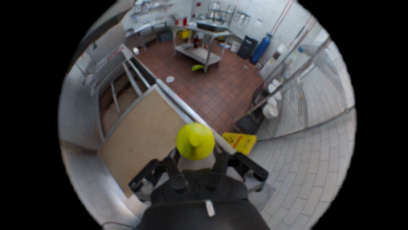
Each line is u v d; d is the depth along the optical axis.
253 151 0.938
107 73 0.357
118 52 0.492
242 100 1.550
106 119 0.351
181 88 1.424
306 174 0.178
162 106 0.366
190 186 0.057
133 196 0.197
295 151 0.374
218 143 0.337
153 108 0.355
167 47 1.882
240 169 0.096
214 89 1.522
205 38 1.658
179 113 0.371
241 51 1.983
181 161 0.310
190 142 0.106
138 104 0.348
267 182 0.295
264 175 0.056
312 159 0.193
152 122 0.335
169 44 1.967
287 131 0.596
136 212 0.155
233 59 2.038
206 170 0.079
